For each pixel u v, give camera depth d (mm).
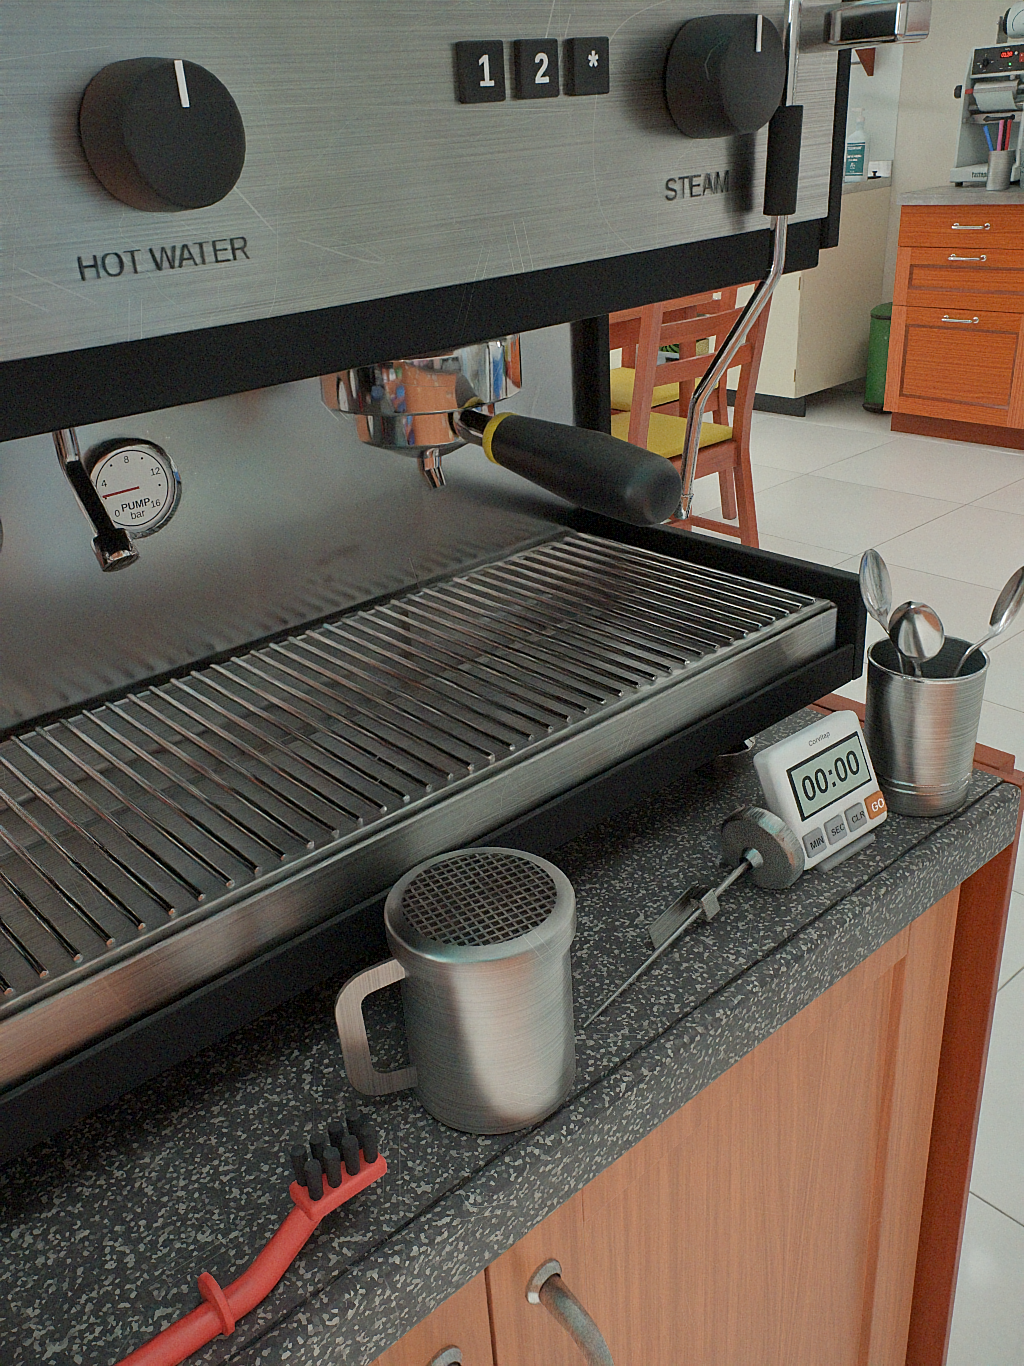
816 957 562
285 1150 465
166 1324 402
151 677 625
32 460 552
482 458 732
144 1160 466
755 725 634
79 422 385
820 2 553
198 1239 431
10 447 544
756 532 3075
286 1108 484
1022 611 2981
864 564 649
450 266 459
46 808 584
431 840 503
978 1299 1319
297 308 421
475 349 531
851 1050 699
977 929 728
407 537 711
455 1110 460
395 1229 429
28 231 355
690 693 596
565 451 497
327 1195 406
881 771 646
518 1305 523
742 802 671
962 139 4252
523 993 436
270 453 633
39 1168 466
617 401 3374
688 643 713
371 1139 411
